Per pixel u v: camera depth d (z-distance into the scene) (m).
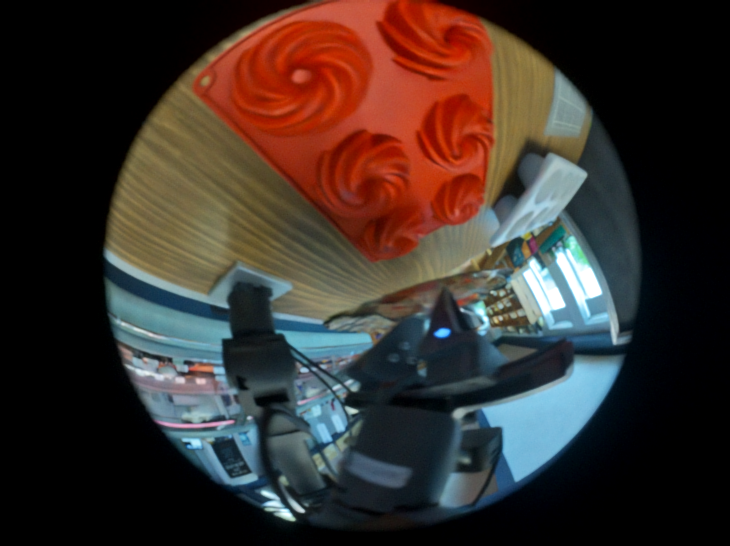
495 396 0.053
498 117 0.118
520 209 0.204
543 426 0.736
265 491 0.806
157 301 0.562
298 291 0.281
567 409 0.625
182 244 0.112
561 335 1.831
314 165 0.121
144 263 0.089
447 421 0.057
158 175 0.054
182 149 0.056
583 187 0.253
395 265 0.331
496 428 0.082
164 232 0.089
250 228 0.145
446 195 0.189
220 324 0.883
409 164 0.135
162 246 0.096
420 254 0.331
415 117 0.110
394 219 0.197
